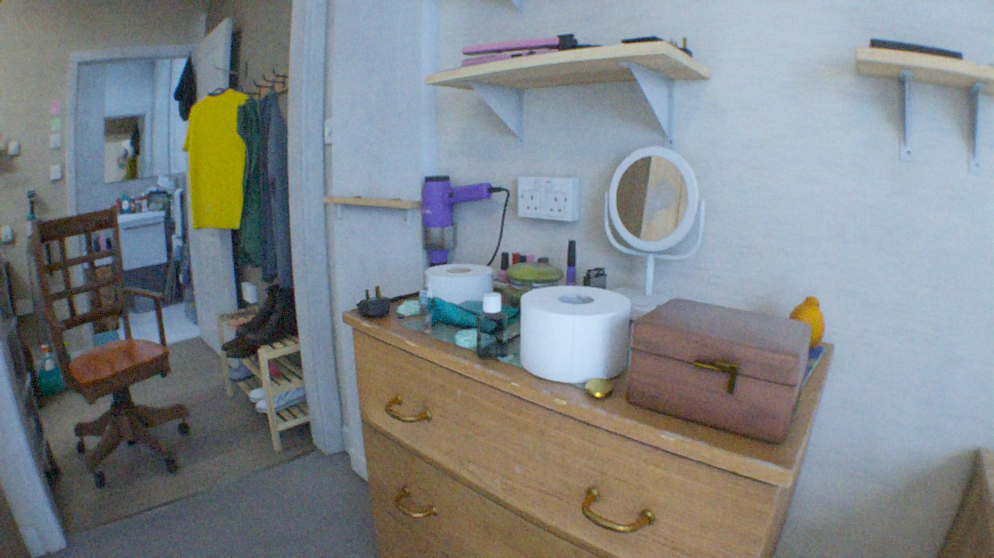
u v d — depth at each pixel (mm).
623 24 926
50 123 2133
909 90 572
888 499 676
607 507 586
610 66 805
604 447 577
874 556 692
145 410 1831
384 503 978
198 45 2639
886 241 655
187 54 2832
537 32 1072
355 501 1703
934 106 546
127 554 1180
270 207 1894
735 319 549
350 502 1694
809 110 713
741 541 463
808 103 711
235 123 2246
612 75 890
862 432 716
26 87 1917
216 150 2301
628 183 932
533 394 623
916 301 626
